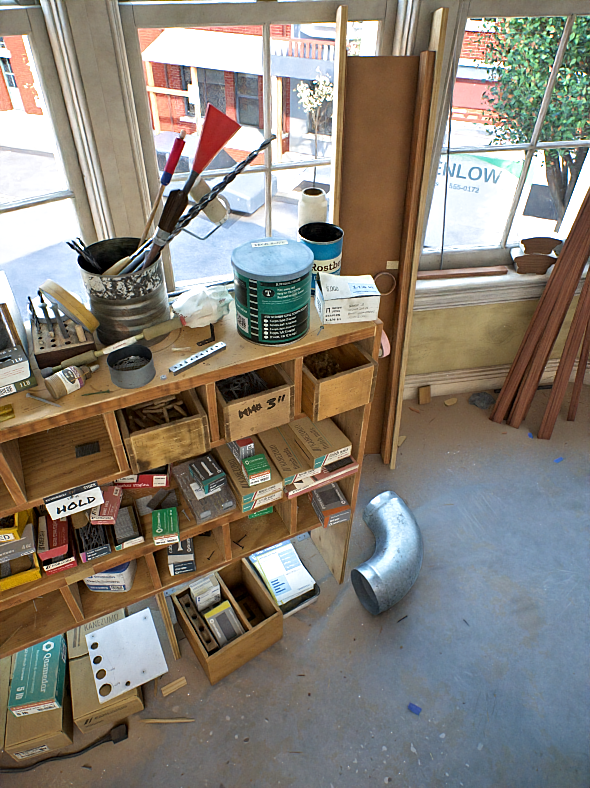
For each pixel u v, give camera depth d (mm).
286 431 1501
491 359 2651
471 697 1667
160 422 1201
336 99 1646
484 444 2465
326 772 1516
